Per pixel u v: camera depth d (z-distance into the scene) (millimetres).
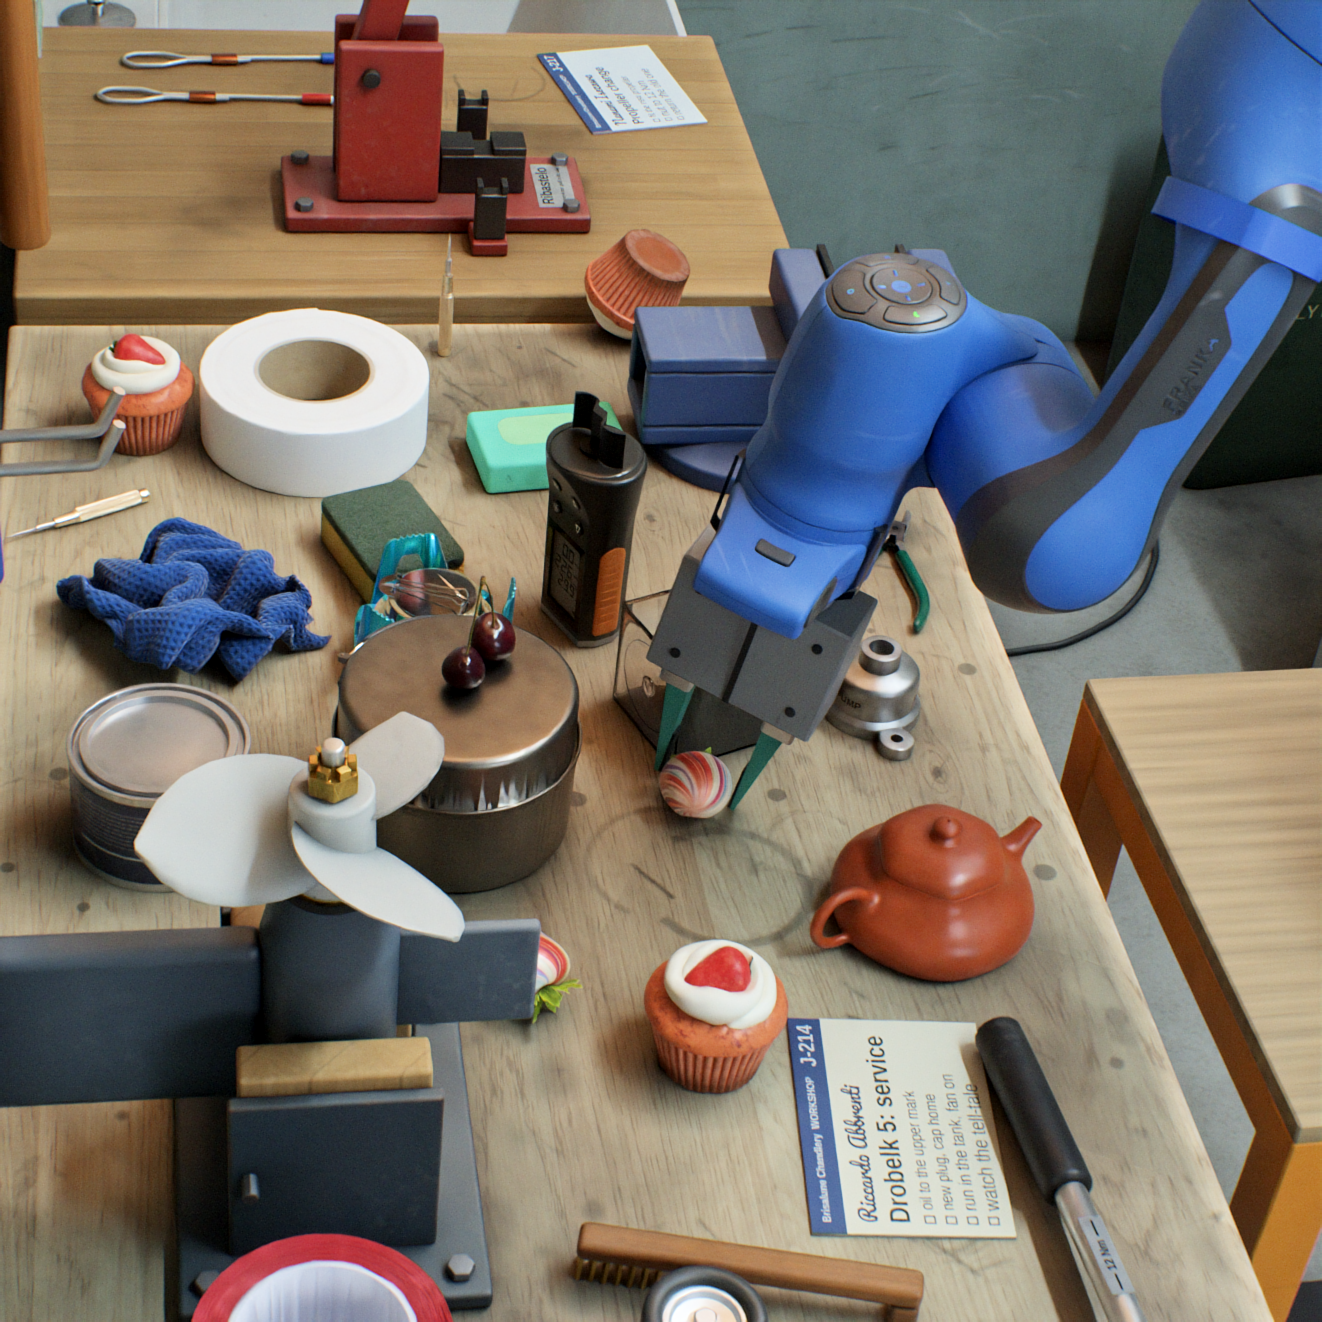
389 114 2012
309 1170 1234
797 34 3382
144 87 2210
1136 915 2838
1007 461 1326
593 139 2208
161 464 1790
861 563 1404
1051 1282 1314
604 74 2298
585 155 2185
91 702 1592
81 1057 1244
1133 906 2849
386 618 1575
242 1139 1213
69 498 1751
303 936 1196
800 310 1776
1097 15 3429
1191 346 1271
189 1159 1311
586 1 2941
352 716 1451
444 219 2056
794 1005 1447
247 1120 1205
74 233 2016
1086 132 3539
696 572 1376
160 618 1571
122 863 1460
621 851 1531
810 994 1455
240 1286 1146
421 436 1814
